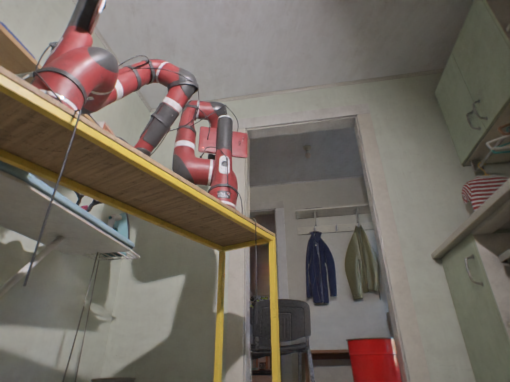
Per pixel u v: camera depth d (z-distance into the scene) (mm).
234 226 1404
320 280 3427
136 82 1313
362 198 3878
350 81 2648
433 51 2395
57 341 1649
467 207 2021
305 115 2567
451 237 1622
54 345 1628
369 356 1904
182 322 2007
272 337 1315
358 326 3248
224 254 1635
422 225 2020
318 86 2692
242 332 1901
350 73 2578
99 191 1104
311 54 2413
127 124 2520
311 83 2670
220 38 2284
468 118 1905
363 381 1878
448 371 1652
